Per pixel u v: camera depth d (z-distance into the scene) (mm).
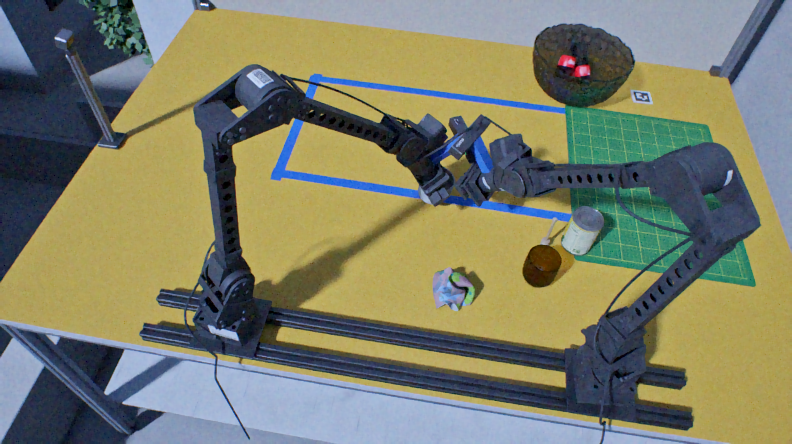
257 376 1780
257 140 1556
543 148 1583
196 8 1958
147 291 1238
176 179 1453
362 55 1828
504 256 1339
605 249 1361
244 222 1372
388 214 1407
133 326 1183
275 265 1296
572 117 1670
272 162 1505
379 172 1497
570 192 1476
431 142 1183
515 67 1821
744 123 1874
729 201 731
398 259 1321
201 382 1759
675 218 1433
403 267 1307
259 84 790
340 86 1722
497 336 1204
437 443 1670
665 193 734
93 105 1422
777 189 1635
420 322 1218
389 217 1401
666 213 1443
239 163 1498
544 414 1099
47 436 1748
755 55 1858
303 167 1498
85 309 1203
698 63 1844
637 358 1022
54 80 12326
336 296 1251
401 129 1101
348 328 1168
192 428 1894
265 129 813
